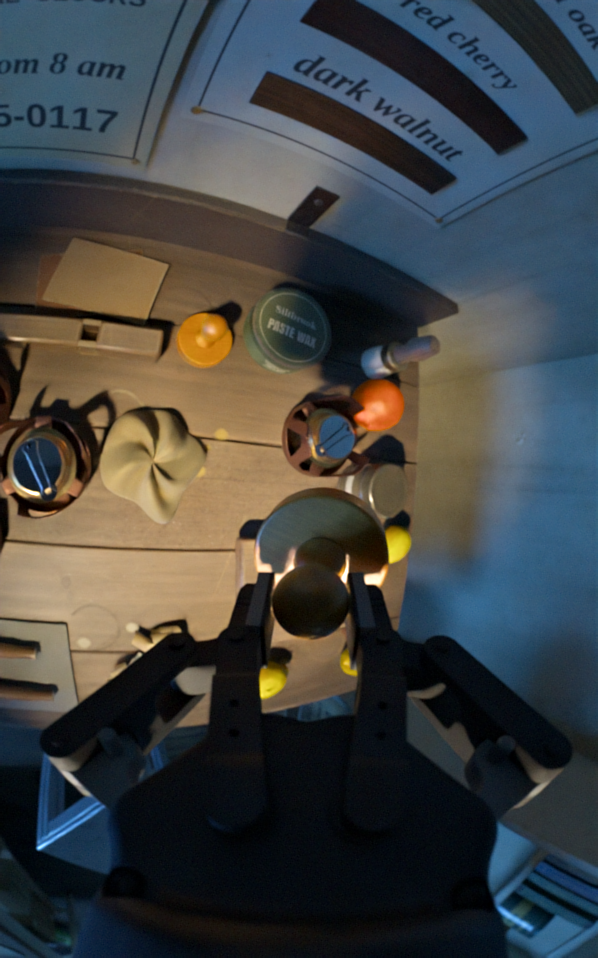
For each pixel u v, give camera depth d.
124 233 0.334
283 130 0.206
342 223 0.341
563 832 0.213
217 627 0.406
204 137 0.216
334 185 0.278
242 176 0.272
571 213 0.214
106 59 0.108
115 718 0.067
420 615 0.909
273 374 0.435
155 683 0.081
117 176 0.252
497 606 0.692
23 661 0.292
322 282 0.452
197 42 0.111
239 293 0.411
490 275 0.382
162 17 0.081
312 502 0.154
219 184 0.284
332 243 0.368
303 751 0.062
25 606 0.303
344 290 0.468
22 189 0.218
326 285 0.459
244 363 0.417
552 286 0.356
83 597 0.335
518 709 0.062
